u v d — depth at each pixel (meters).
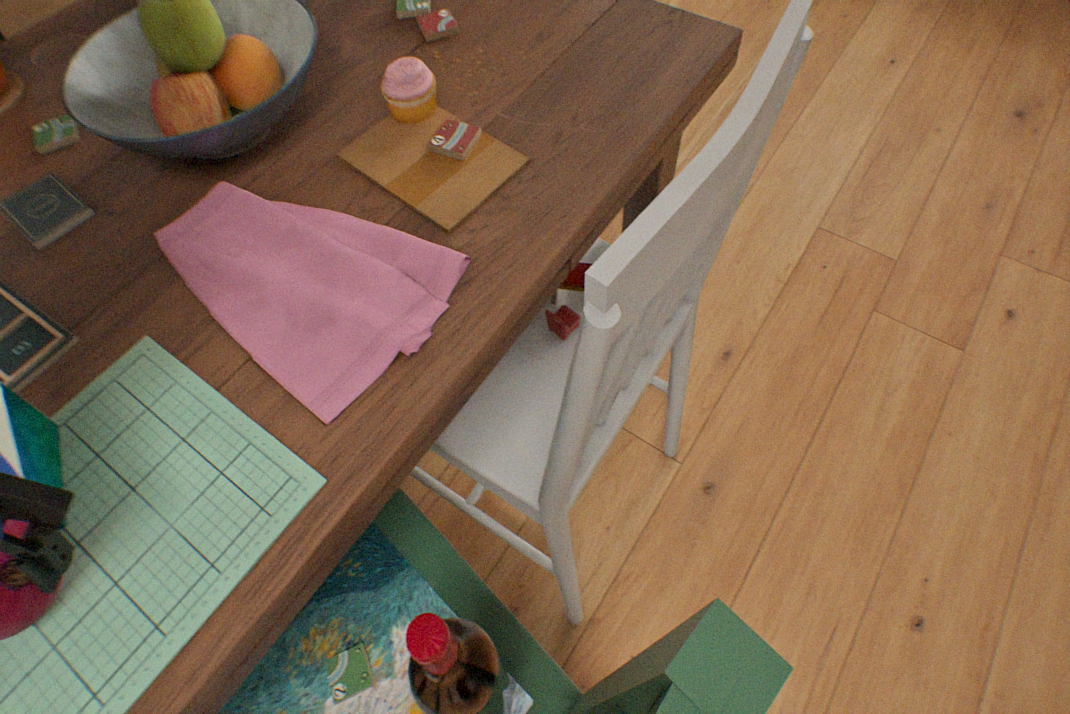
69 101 0.655
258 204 0.658
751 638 0.235
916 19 2.054
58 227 0.665
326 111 0.757
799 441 1.304
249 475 0.509
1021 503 1.210
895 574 1.155
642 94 0.741
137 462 0.520
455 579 0.743
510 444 0.831
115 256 0.650
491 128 0.723
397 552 0.763
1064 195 1.617
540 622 1.147
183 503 0.499
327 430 0.530
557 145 0.702
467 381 0.572
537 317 0.937
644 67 0.768
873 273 1.521
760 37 2.051
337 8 0.878
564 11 0.842
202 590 0.462
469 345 0.567
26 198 0.692
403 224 0.651
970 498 1.221
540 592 1.175
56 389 0.567
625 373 0.708
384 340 0.563
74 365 0.580
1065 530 1.179
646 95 0.739
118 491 0.508
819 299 1.490
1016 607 1.115
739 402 1.359
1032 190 1.633
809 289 1.507
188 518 0.492
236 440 0.526
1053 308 1.439
